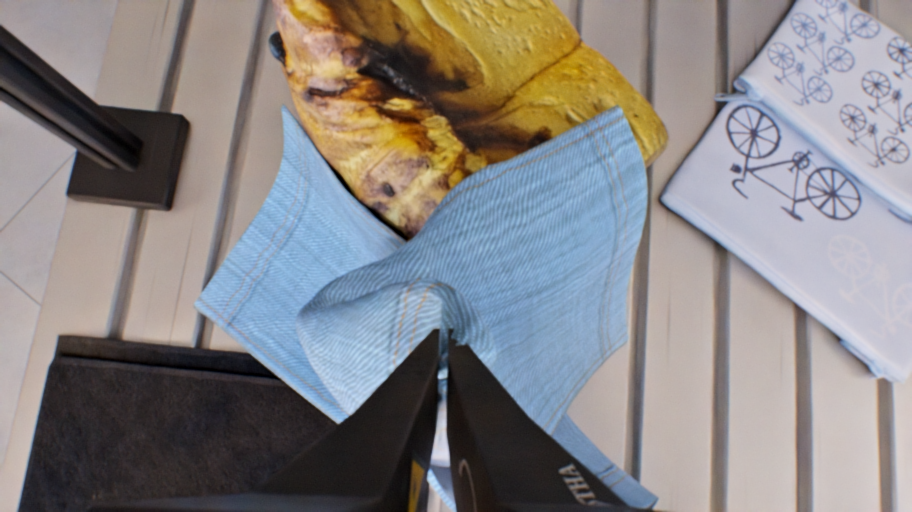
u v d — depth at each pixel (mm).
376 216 273
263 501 60
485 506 76
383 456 78
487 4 285
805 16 366
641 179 267
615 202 260
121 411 312
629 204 266
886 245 346
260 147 353
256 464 309
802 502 331
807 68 359
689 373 336
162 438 310
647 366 336
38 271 1064
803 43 361
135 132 340
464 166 246
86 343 322
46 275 1063
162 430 311
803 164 358
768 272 340
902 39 366
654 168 360
